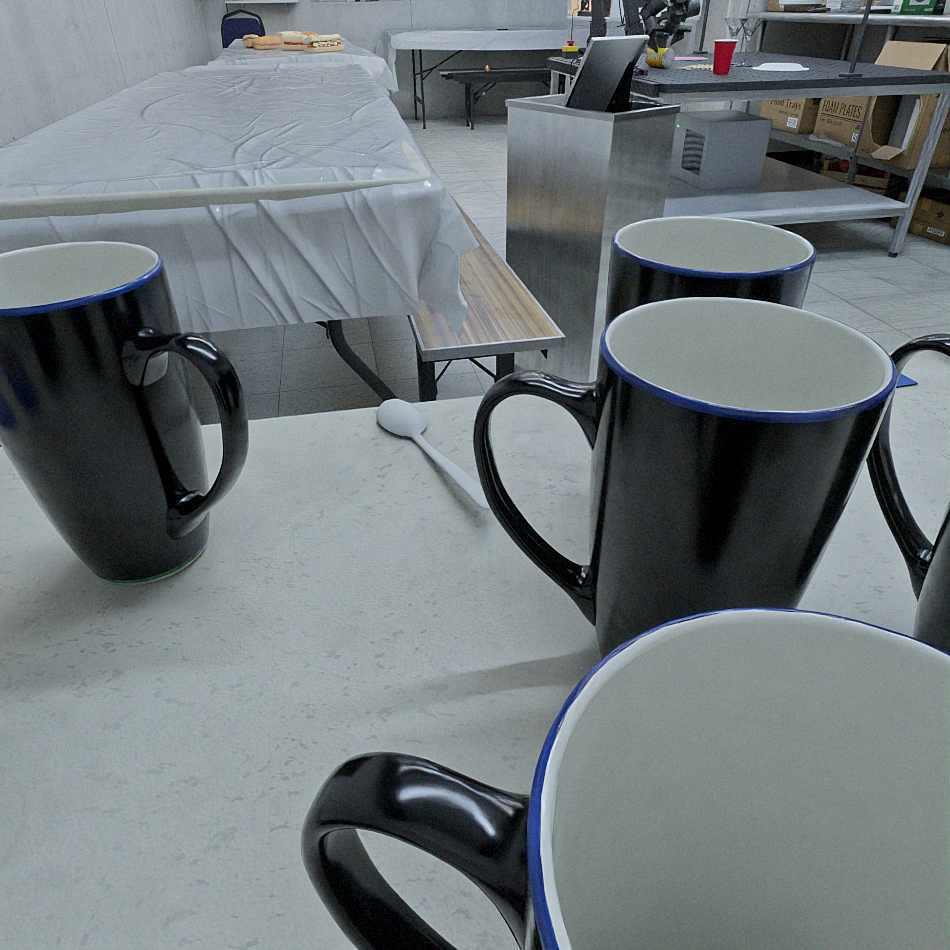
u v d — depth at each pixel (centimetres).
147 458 29.1
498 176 459.1
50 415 26.3
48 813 24.0
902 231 300.8
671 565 21.2
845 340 21.9
